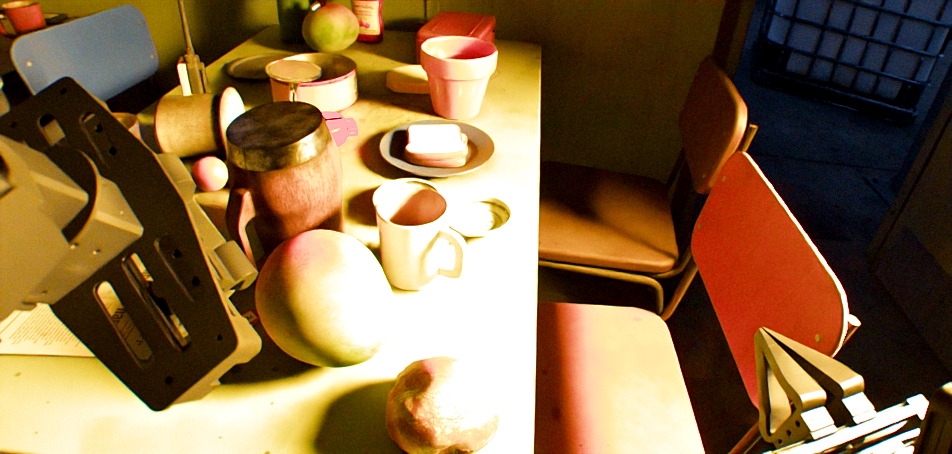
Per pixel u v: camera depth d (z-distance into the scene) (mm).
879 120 3344
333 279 451
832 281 545
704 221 871
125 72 1231
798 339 578
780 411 320
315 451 417
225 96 739
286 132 534
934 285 1549
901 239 1723
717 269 797
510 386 501
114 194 179
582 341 928
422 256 572
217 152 760
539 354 894
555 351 902
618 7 1396
